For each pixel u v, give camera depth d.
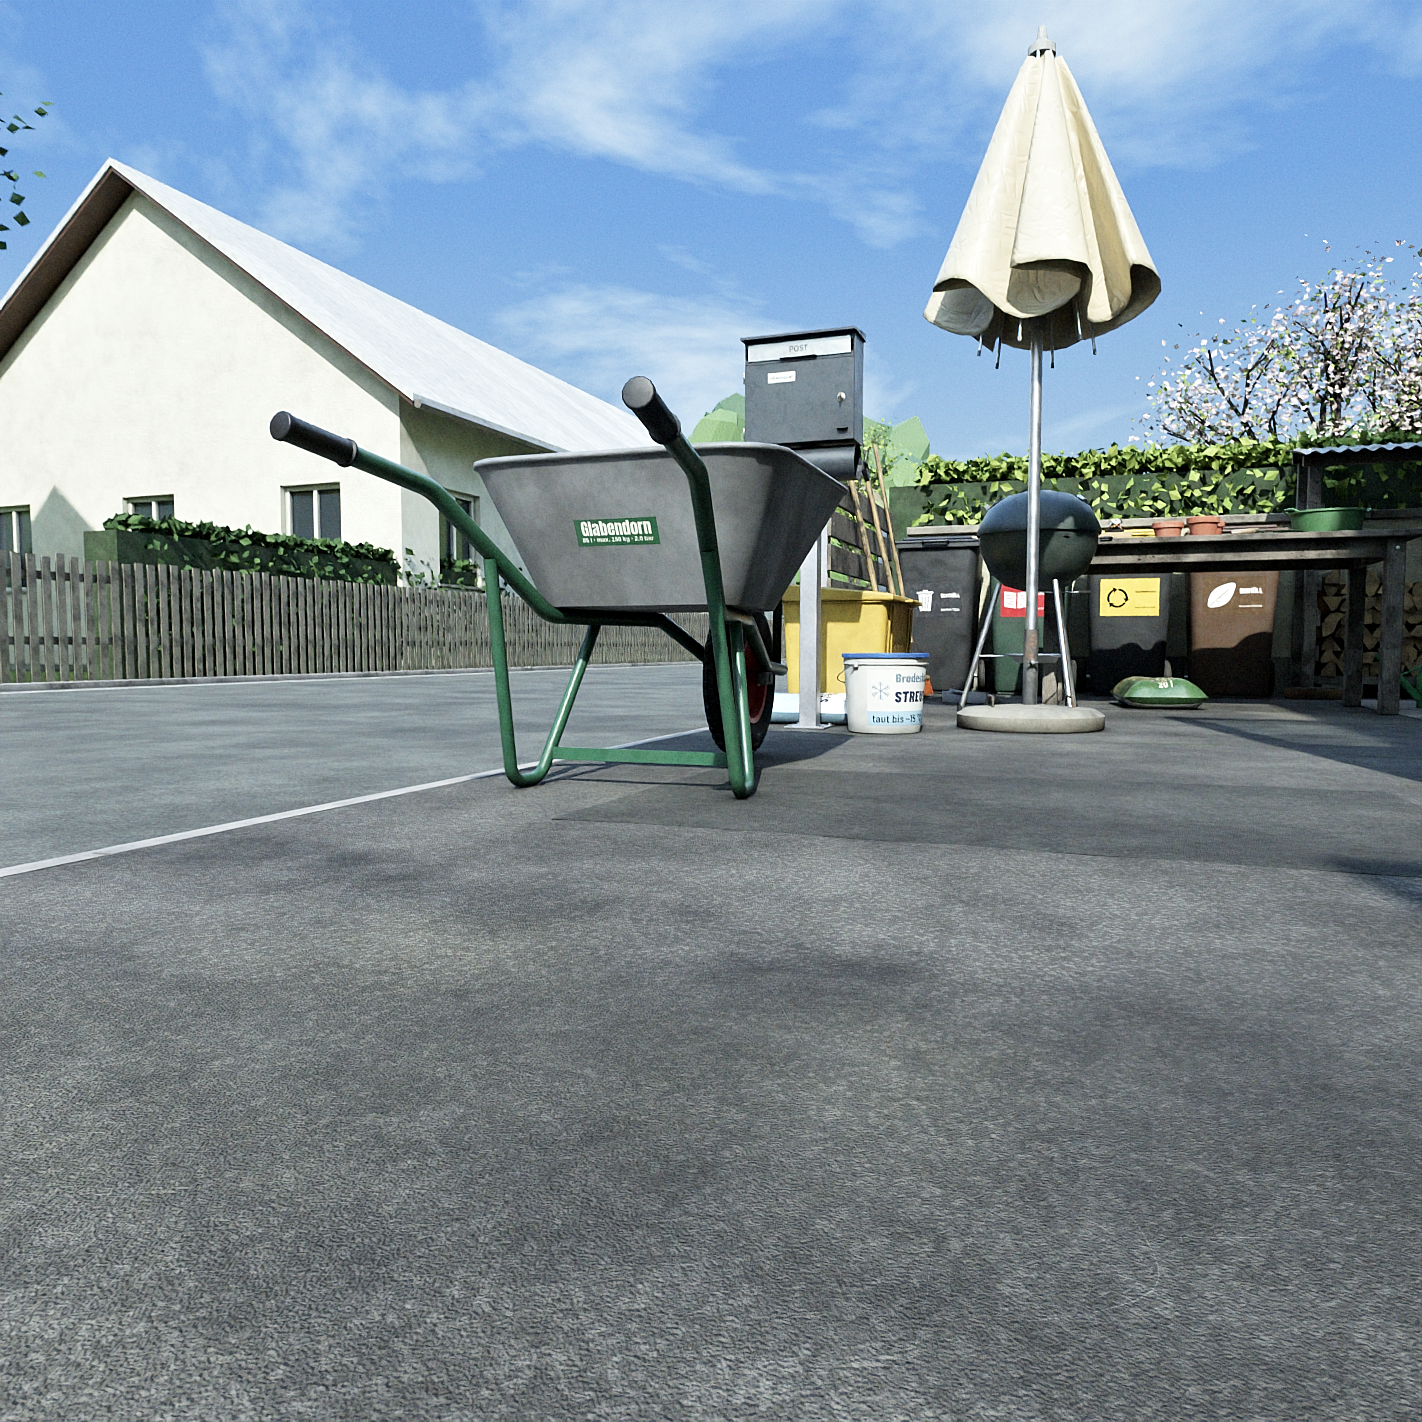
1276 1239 0.466
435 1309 0.416
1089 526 4.026
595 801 1.803
